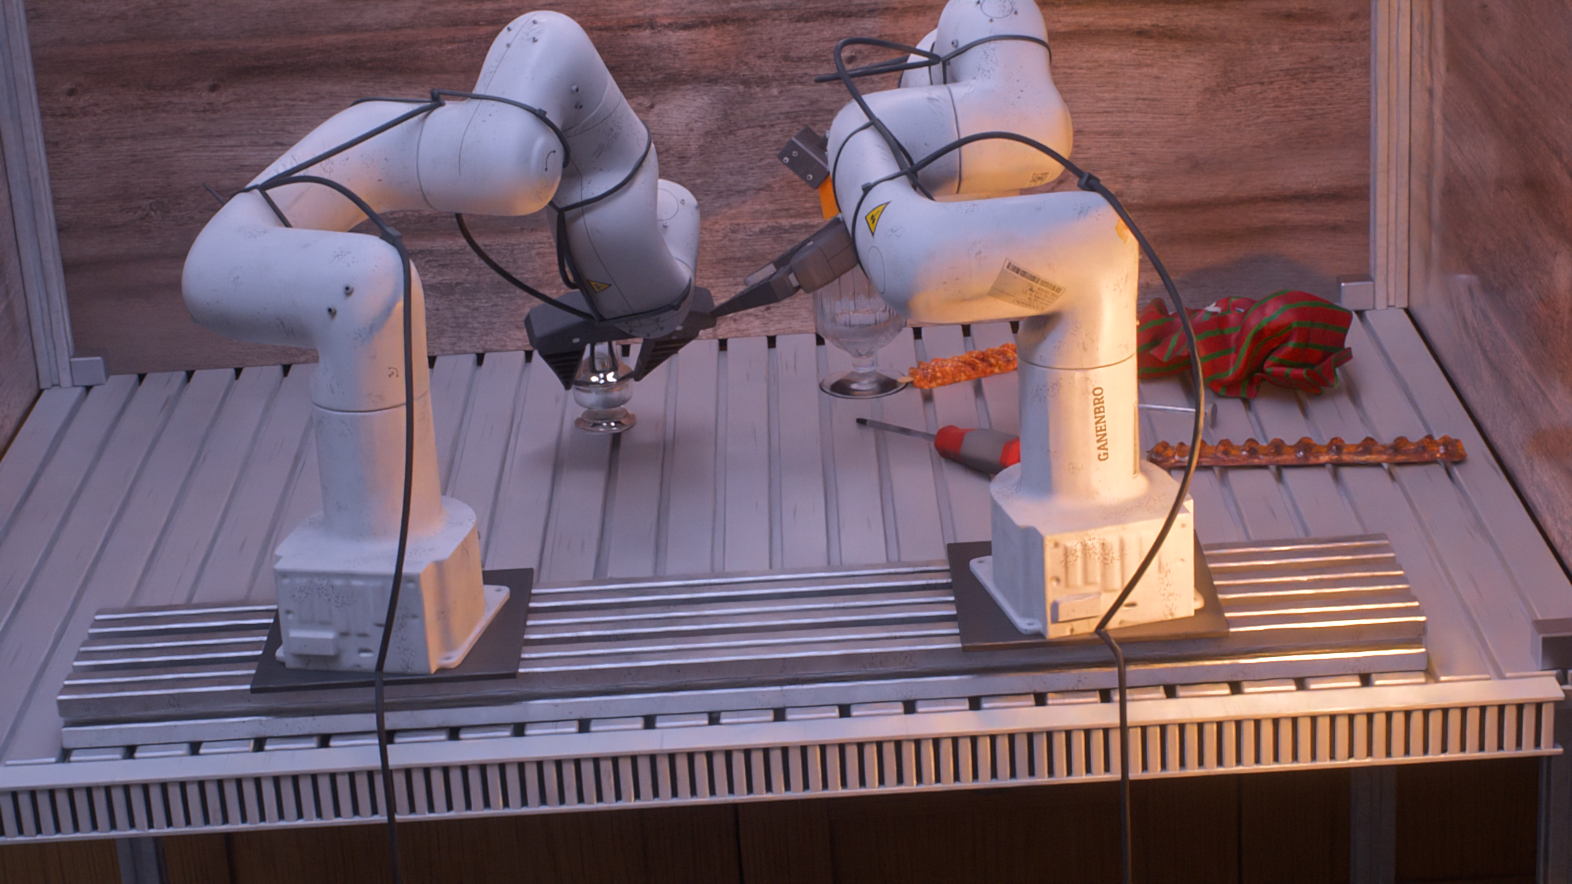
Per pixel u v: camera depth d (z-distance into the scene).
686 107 2.803
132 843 3.015
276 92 2.793
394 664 2.127
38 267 2.824
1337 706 2.112
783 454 2.599
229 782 2.118
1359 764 2.124
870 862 3.206
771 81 2.796
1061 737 2.114
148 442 2.713
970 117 2.246
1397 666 2.146
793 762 2.118
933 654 2.137
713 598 2.240
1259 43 2.789
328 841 3.185
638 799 2.132
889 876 3.212
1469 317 2.585
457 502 2.211
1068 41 2.786
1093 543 2.104
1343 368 2.717
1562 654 2.133
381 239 2.103
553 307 2.561
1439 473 2.478
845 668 2.140
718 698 2.147
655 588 2.263
